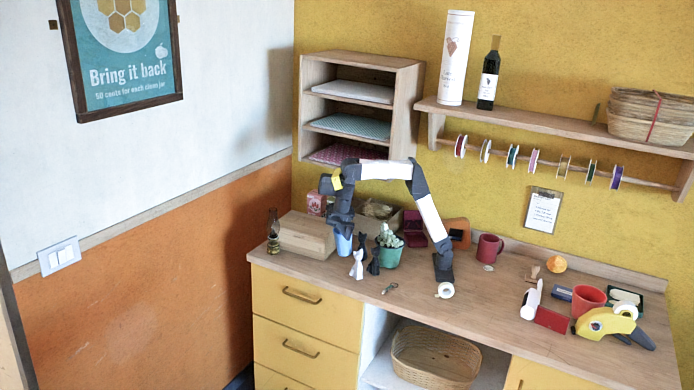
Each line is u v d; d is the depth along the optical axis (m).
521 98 1.833
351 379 1.882
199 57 1.695
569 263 1.941
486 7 1.781
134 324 1.709
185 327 1.968
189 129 1.733
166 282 1.808
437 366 1.970
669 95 1.590
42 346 1.402
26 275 1.302
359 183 2.283
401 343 2.093
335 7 2.044
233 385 2.393
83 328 1.517
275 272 1.871
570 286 1.829
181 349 1.976
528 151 1.887
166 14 1.513
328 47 2.120
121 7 1.368
